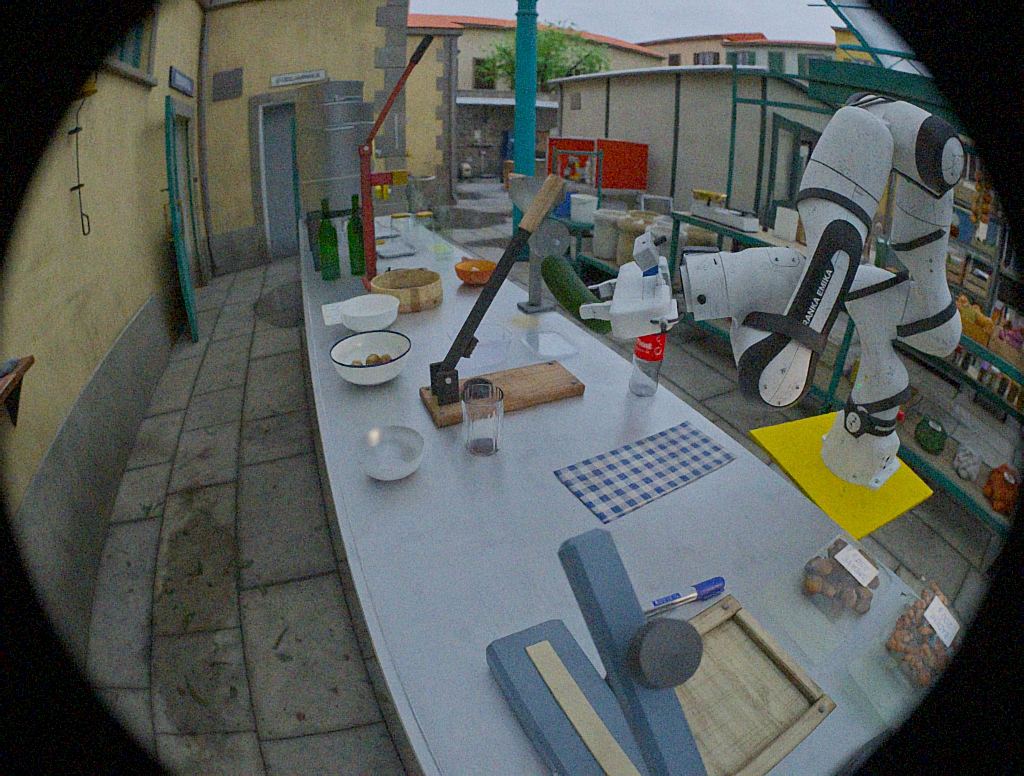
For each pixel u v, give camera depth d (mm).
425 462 736
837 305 438
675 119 5256
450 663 433
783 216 2483
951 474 1477
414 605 500
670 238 3308
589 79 6570
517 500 666
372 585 521
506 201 9516
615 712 337
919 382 2863
